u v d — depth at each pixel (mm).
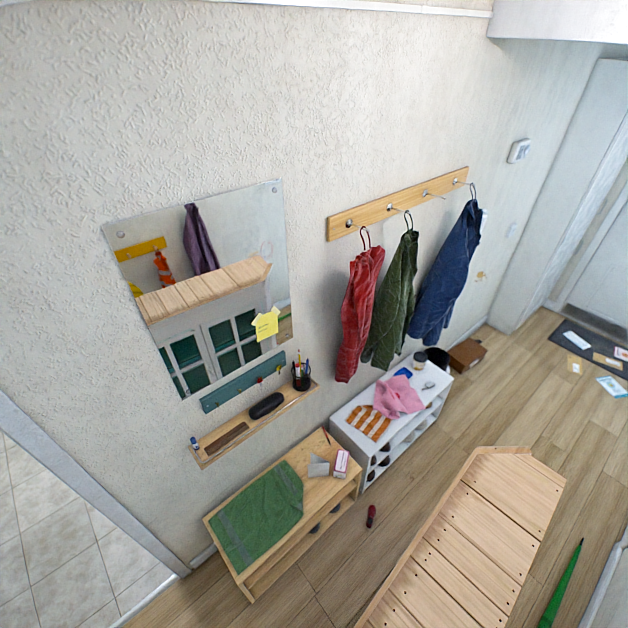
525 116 1696
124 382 916
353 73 903
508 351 3011
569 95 1930
